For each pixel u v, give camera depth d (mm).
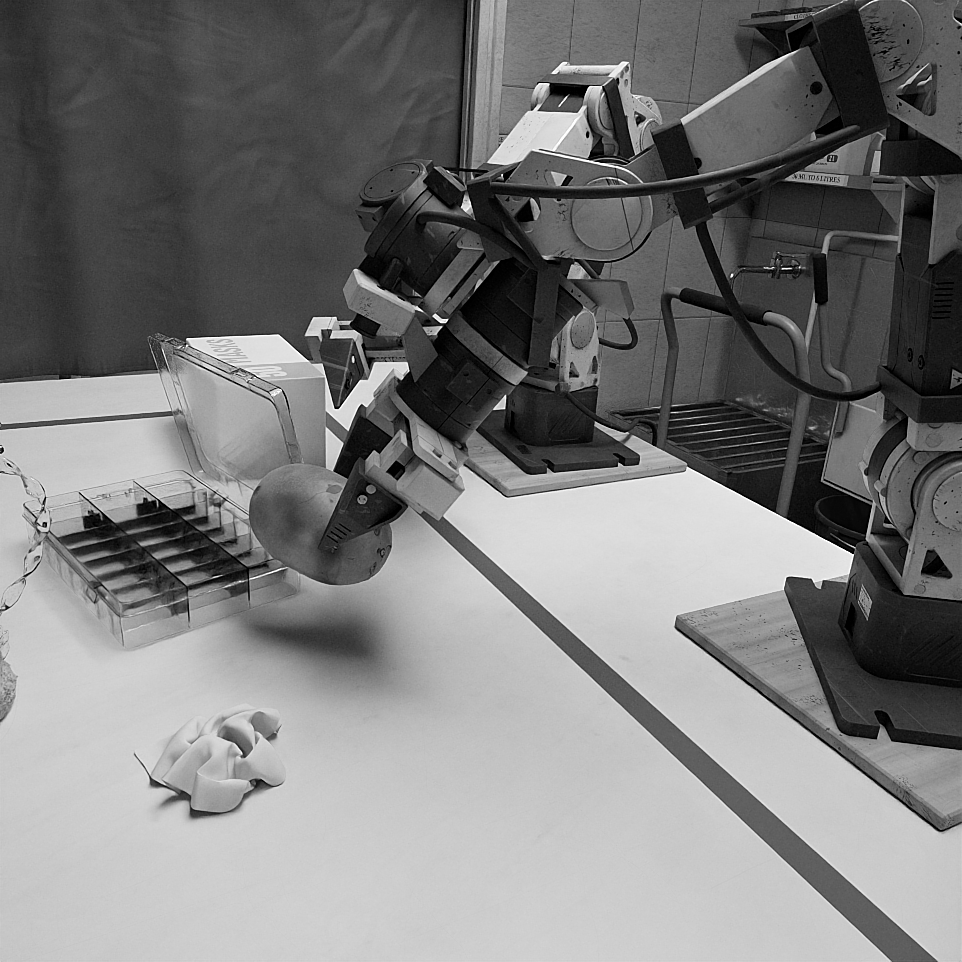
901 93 466
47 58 972
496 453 899
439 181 487
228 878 387
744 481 2195
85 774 442
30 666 525
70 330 1083
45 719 480
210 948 354
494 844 415
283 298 1202
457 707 513
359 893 384
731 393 2773
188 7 1013
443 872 398
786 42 2398
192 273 1116
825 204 2404
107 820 414
